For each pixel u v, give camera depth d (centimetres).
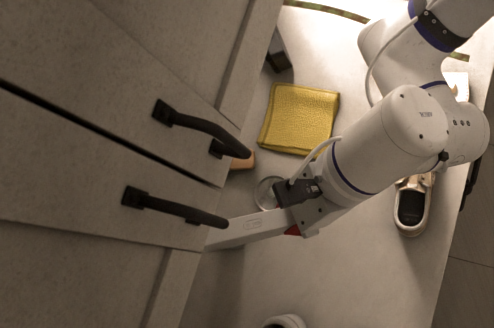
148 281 51.1
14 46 29.4
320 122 113.6
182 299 57.7
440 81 81.0
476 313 195.8
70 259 39.3
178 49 46.5
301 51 117.5
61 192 35.7
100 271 43.2
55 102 33.3
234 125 60.2
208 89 53.5
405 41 78.1
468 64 117.2
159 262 52.3
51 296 38.2
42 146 33.1
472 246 200.1
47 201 34.6
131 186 43.0
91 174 38.2
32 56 30.7
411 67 79.8
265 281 108.8
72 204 37.0
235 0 54.5
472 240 200.5
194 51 49.2
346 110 115.2
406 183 103.4
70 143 35.4
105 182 40.0
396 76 80.1
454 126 78.2
